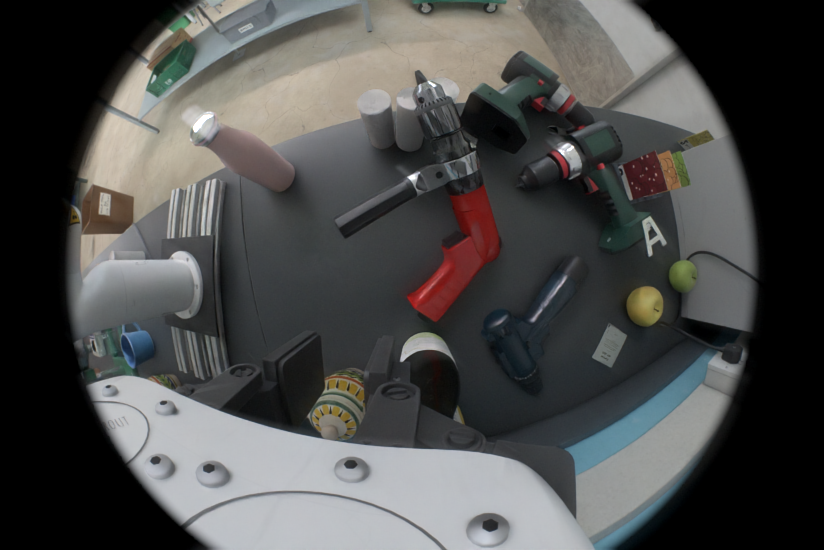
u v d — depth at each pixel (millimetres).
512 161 352
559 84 287
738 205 157
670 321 359
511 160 352
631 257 356
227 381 52
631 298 335
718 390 144
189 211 326
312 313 361
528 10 1061
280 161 301
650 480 116
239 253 358
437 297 319
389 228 356
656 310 289
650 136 346
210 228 327
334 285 359
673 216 352
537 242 356
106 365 374
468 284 358
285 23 868
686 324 360
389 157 353
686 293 340
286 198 355
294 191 355
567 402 365
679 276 314
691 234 308
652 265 356
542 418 366
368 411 50
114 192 944
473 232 296
